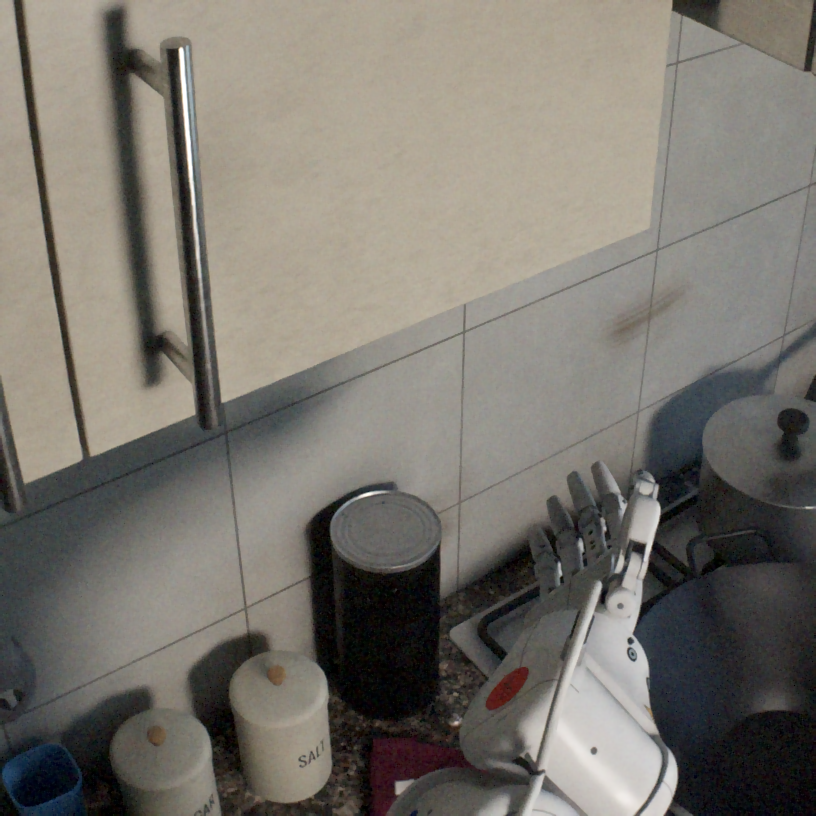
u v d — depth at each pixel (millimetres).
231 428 1070
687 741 1119
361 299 634
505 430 1306
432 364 1193
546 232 699
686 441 1538
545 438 1355
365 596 1137
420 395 1202
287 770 1112
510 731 607
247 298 588
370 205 611
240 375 605
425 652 1196
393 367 1162
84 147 500
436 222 643
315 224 595
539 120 658
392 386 1172
